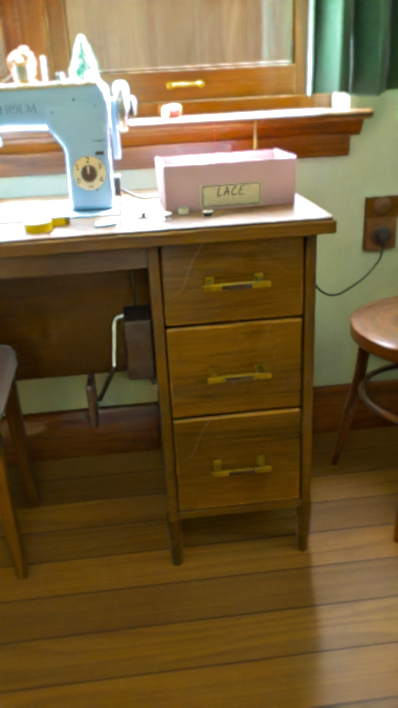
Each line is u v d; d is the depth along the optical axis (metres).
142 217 1.136
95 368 1.605
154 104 1.587
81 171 1.157
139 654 1.165
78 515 1.554
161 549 1.425
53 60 1.550
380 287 1.711
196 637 1.194
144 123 1.435
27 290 1.505
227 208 1.176
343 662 1.126
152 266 1.092
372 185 1.597
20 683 1.120
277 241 1.103
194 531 1.477
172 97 1.613
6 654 1.180
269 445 1.270
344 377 1.810
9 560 1.417
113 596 1.301
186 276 1.110
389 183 1.599
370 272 1.629
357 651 1.147
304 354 1.192
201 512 1.318
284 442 1.271
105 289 1.525
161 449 1.703
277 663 1.132
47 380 1.715
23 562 1.344
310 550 1.398
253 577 1.330
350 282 1.695
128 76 1.583
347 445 1.787
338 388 1.808
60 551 1.436
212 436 1.247
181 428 1.232
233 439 1.255
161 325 1.137
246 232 1.054
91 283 1.515
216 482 1.292
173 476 1.269
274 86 1.629
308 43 1.596
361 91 1.413
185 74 1.595
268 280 1.091
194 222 1.074
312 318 1.163
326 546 1.407
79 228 1.076
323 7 1.343
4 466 1.248
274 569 1.349
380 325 1.403
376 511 1.511
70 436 1.768
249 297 1.139
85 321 1.552
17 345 1.558
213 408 1.222
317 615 1.228
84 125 1.141
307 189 1.583
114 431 1.777
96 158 1.165
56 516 1.555
